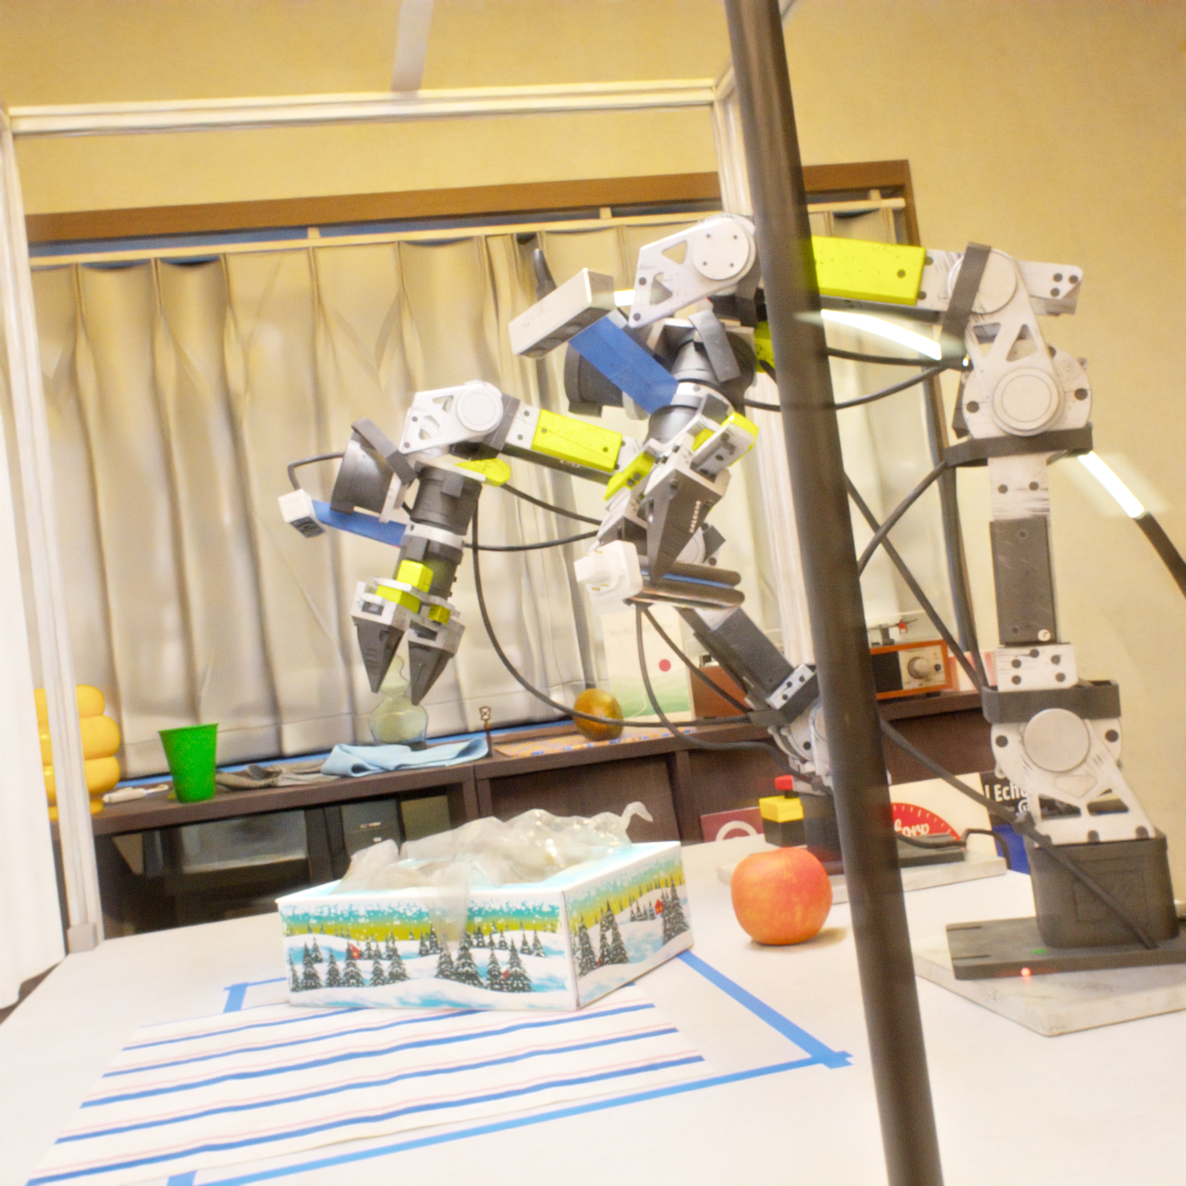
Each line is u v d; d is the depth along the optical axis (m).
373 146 2.465
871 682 0.445
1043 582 0.916
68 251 2.405
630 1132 0.738
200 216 2.391
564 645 2.426
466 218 2.504
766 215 0.451
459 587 2.413
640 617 1.362
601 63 2.554
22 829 1.454
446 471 1.293
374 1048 0.967
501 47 2.521
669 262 0.991
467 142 2.497
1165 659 2.673
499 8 2.526
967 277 0.925
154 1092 0.932
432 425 1.360
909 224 2.643
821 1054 0.829
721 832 2.026
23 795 1.466
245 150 2.423
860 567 0.951
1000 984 0.874
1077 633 2.644
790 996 0.970
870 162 2.627
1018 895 1.206
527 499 1.375
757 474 2.588
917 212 2.647
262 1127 0.826
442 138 2.489
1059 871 0.904
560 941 1.005
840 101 2.635
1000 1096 0.720
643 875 1.110
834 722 0.443
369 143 2.464
